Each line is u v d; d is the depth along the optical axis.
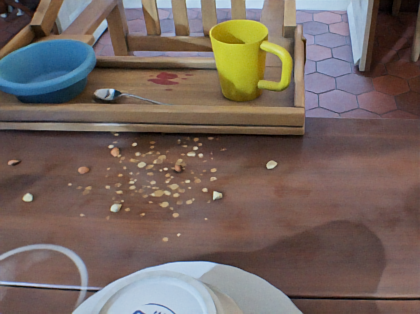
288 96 0.536
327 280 0.360
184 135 0.500
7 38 2.308
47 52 0.552
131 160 0.465
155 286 0.243
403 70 2.102
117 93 0.525
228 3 2.667
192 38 0.887
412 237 0.395
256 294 0.328
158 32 0.883
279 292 0.326
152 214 0.410
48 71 0.559
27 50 0.538
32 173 0.447
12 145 0.481
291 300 0.345
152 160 0.467
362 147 0.490
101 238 0.386
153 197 0.426
